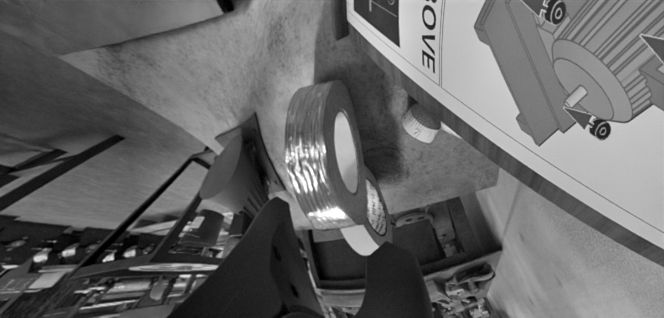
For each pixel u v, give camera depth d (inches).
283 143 4.60
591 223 3.53
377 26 3.59
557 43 2.19
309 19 3.57
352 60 6.11
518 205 15.71
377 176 10.64
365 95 7.41
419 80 3.68
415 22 2.97
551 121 2.74
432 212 58.55
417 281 2.41
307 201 3.21
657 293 6.60
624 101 2.20
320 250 13.25
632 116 2.24
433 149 12.05
